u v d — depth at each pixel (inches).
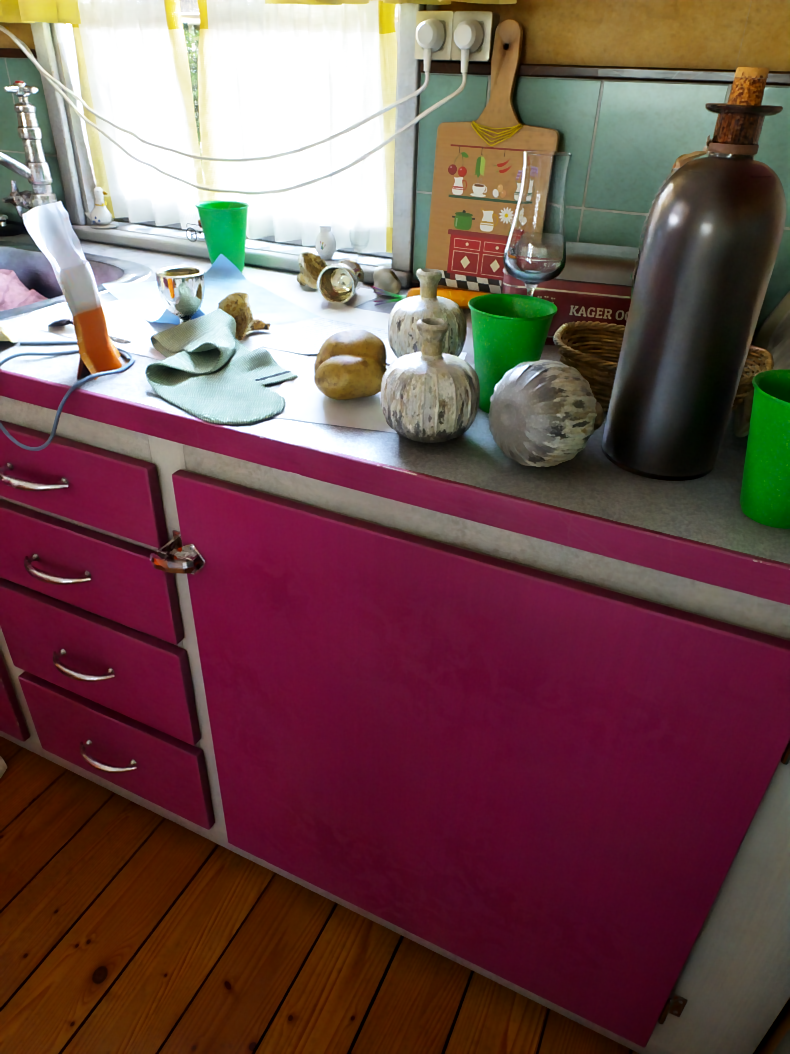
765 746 23.21
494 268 40.58
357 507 26.73
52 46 48.10
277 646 31.62
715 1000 31.24
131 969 40.30
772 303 37.03
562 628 24.47
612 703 25.08
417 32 36.34
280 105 45.04
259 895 44.17
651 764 25.63
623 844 28.17
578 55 35.81
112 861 45.73
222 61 44.65
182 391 28.71
